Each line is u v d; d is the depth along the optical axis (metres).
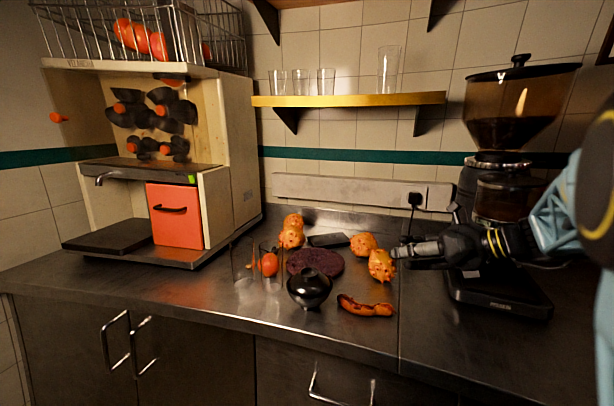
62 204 1.078
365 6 1.002
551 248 0.464
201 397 0.869
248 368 0.790
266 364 0.768
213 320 0.742
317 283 0.705
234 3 1.130
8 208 0.963
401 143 1.077
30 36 0.994
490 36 0.929
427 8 0.955
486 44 0.936
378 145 1.103
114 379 0.957
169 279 0.879
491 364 0.608
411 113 1.041
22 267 0.986
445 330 0.683
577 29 0.880
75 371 0.996
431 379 0.598
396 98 0.818
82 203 1.133
